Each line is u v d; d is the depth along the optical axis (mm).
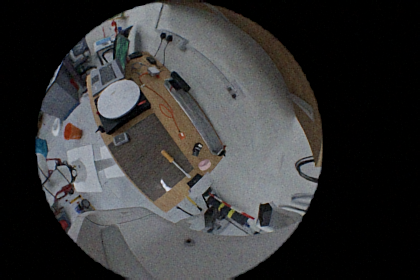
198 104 471
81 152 269
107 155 817
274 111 148
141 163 332
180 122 416
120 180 862
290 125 101
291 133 105
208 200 1307
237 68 168
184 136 401
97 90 234
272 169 245
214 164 476
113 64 256
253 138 304
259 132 258
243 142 375
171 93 397
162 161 367
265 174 302
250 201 547
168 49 283
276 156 207
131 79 286
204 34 114
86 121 683
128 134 320
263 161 294
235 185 676
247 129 312
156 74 363
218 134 520
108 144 281
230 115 356
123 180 879
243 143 379
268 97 143
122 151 305
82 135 650
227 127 421
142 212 54
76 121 579
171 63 374
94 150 742
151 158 350
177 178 385
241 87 215
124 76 292
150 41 266
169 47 265
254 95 190
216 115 435
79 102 560
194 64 289
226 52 142
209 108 444
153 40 249
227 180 767
